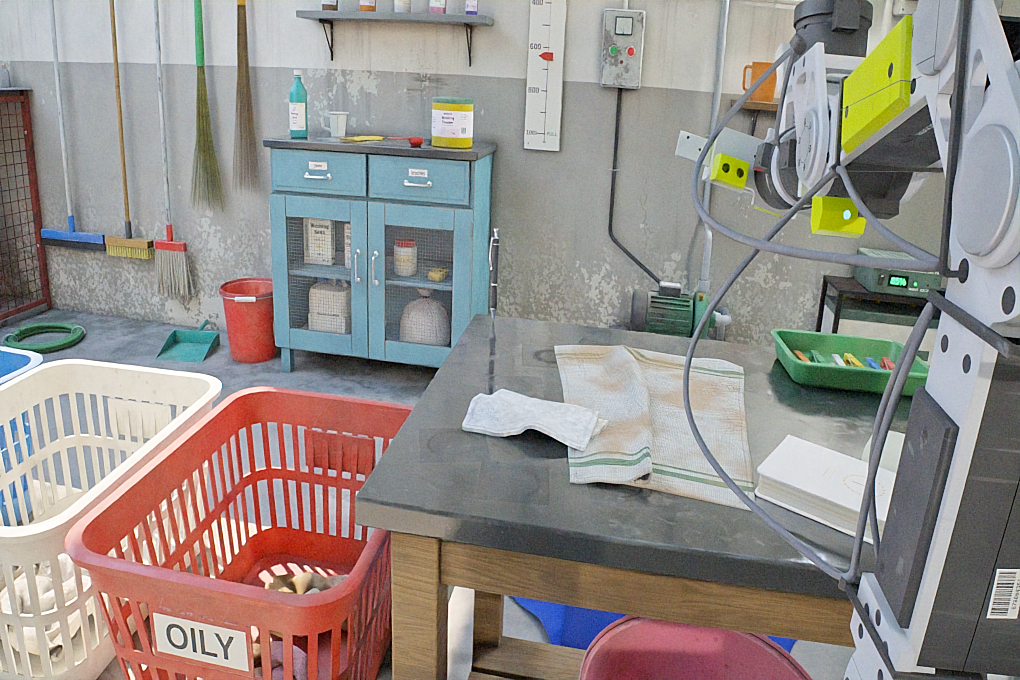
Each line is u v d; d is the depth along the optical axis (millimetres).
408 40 3061
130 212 3507
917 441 298
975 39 265
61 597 966
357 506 715
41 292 3724
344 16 2915
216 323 3568
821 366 1028
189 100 3307
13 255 3701
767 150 603
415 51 3068
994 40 253
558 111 3002
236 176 3264
